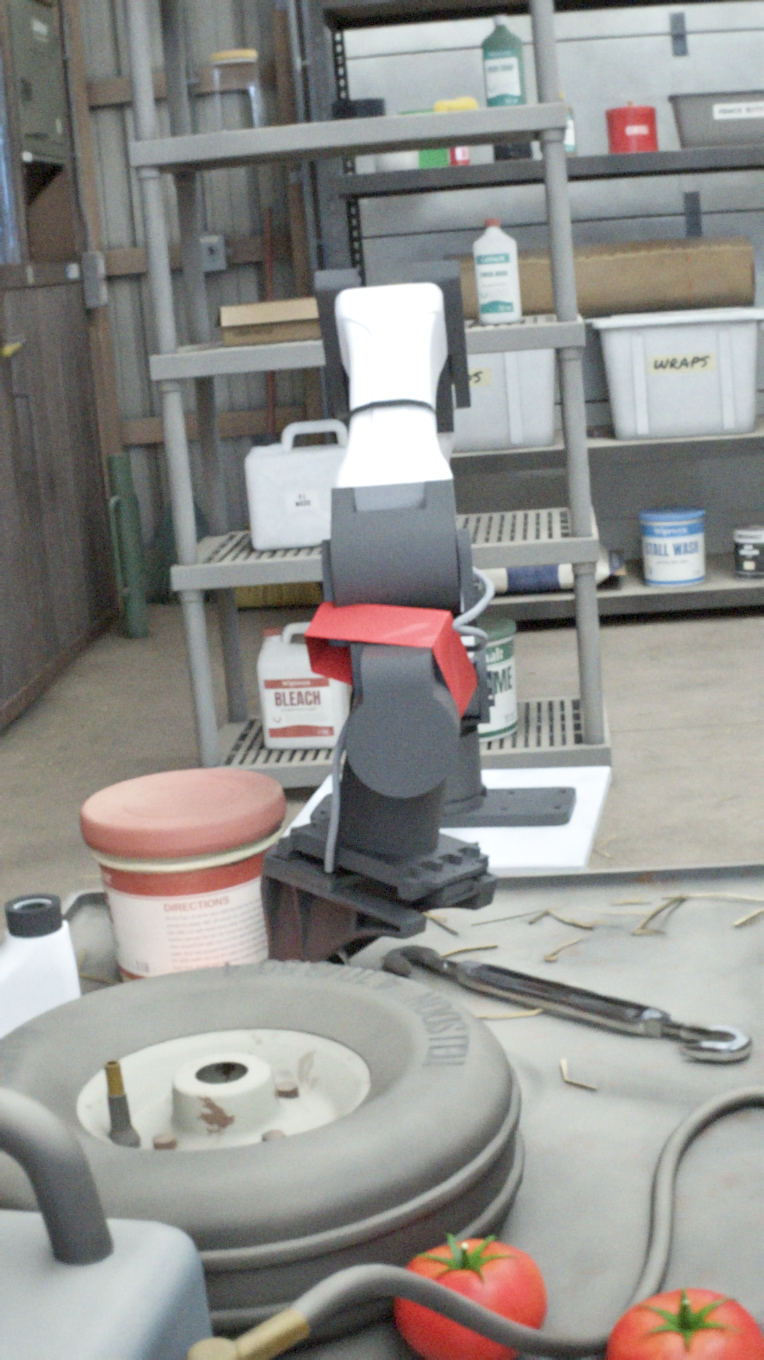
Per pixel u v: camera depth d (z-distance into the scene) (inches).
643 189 234.97
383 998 32.83
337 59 225.55
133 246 252.24
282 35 236.38
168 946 41.63
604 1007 38.67
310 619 236.68
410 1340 26.13
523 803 54.37
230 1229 26.25
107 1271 20.90
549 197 144.30
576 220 236.81
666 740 166.51
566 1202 31.33
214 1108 30.17
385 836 39.02
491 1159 28.67
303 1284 26.65
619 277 212.89
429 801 39.13
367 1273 21.51
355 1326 27.23
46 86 224.64
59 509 223.56
